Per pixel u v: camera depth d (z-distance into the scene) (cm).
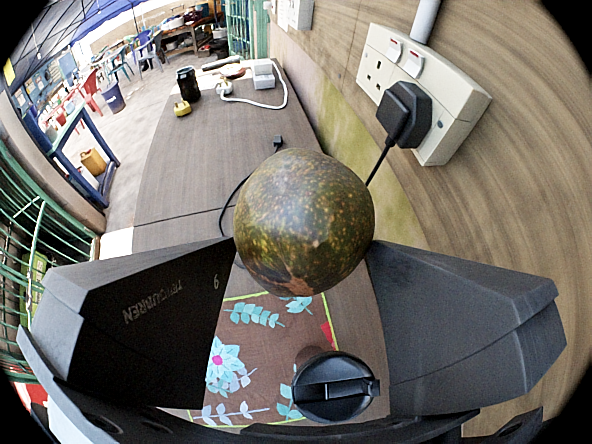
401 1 11.1
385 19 15.1
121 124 179.8
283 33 62.5
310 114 57.0
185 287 5.9
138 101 203.5
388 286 8.0
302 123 50.6
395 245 8.7
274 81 57.0
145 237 34.3
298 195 7.7
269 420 21.7
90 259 97.4
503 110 7.9
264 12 125.6
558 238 5.0
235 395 23.5
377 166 20.5
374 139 27.3
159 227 35.5
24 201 44.4
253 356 26.9
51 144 54.5
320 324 29.9
